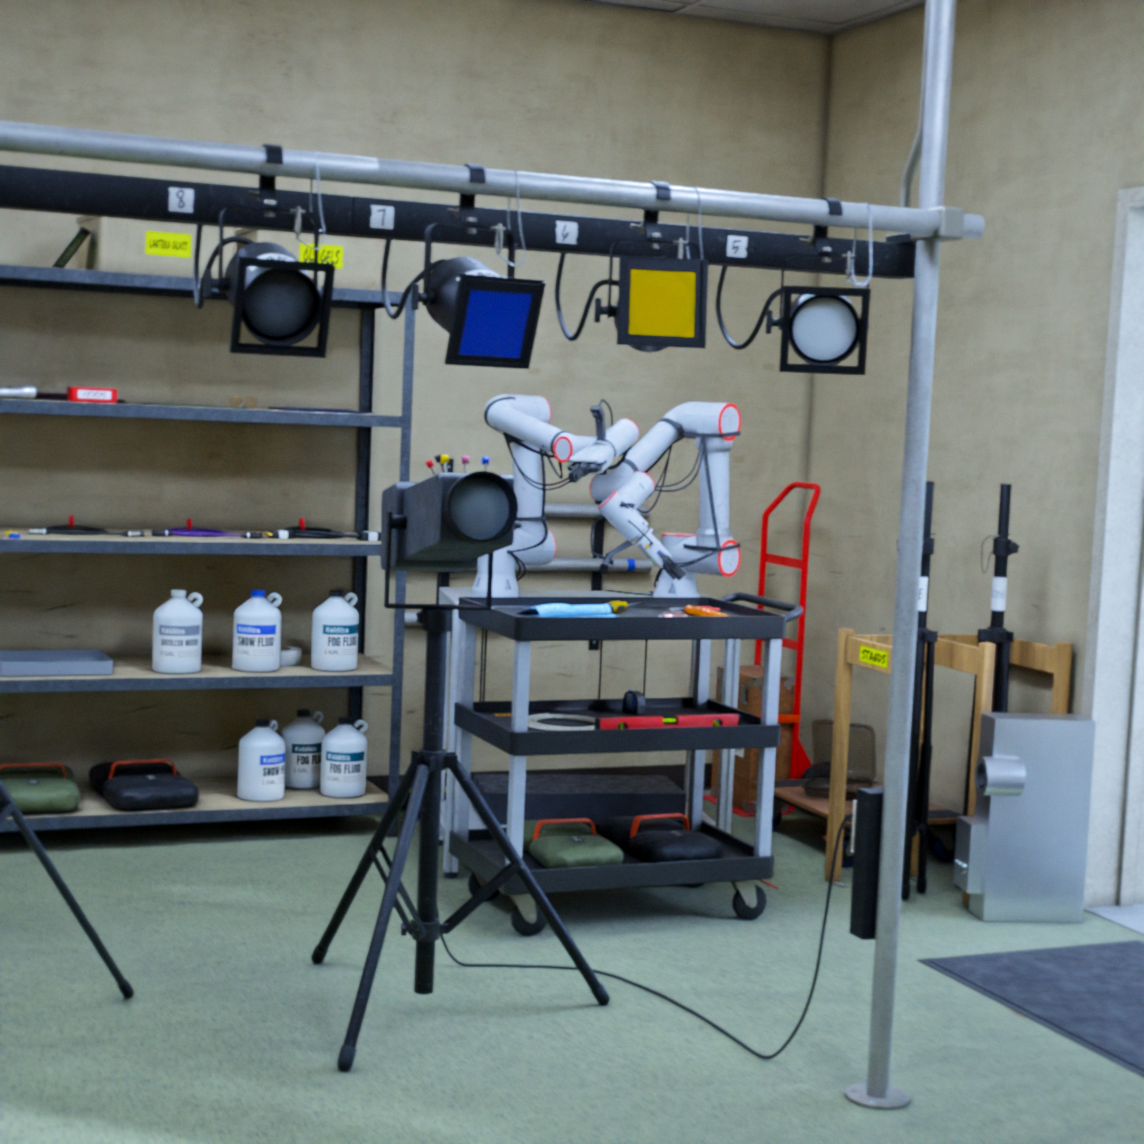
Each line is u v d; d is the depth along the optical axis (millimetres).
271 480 6374
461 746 5338
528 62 6572
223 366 6272
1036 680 5817
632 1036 4281
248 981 4563
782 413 7101
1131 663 5578
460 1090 3899
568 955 4892
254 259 3084
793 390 7108
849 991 4691
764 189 6975
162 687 5796
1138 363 5475
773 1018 4454
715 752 6954
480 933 5060
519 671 4909
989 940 5215
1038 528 5811
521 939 5020
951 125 6271
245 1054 4059
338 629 6047
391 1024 4292
